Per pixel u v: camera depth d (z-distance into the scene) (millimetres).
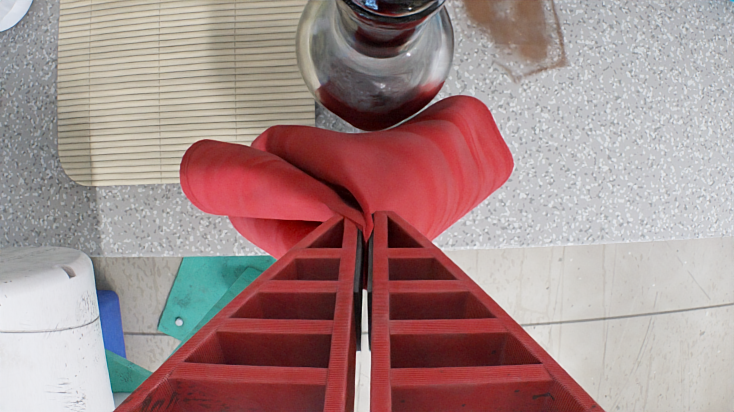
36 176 379
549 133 392
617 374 1378
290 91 379
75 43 368
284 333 89
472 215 395
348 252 111
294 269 111
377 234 117
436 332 89
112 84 373
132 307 1307
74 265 287
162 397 78
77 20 366
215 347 90
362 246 120
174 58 373
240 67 376
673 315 1369
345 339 87
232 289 1076
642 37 387
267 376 80
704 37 389
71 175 378
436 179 187
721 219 404
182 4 369
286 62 377
